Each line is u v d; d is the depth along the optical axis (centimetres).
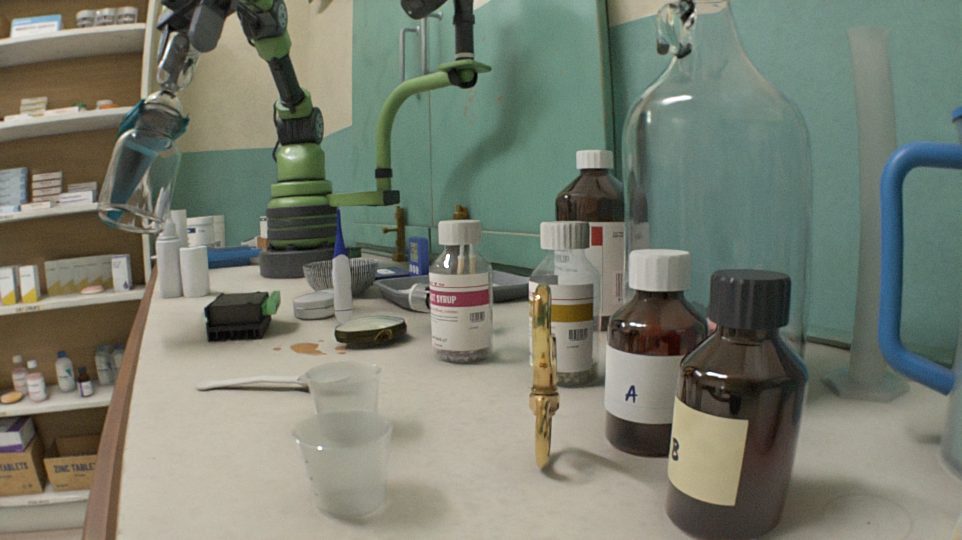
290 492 23.0
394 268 93.7
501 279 78.0
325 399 35.4
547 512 21.5
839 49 40.3
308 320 60.1
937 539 14.2
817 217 45.8
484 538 19.7
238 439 28.4
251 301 53.1
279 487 23.4
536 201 78.2
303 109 93.7
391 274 86.1
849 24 38.7
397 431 30.3
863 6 36.9
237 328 50.7
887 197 20.9
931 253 35.6
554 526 20.4
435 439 29.2
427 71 96.1
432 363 43.4
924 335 36.7
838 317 44.7
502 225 86.2
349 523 20.7
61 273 149.9
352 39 138.5
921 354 33.8
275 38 79.0
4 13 126.5
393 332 49.0
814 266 46.6
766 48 47.4
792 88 45.8
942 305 35.0
